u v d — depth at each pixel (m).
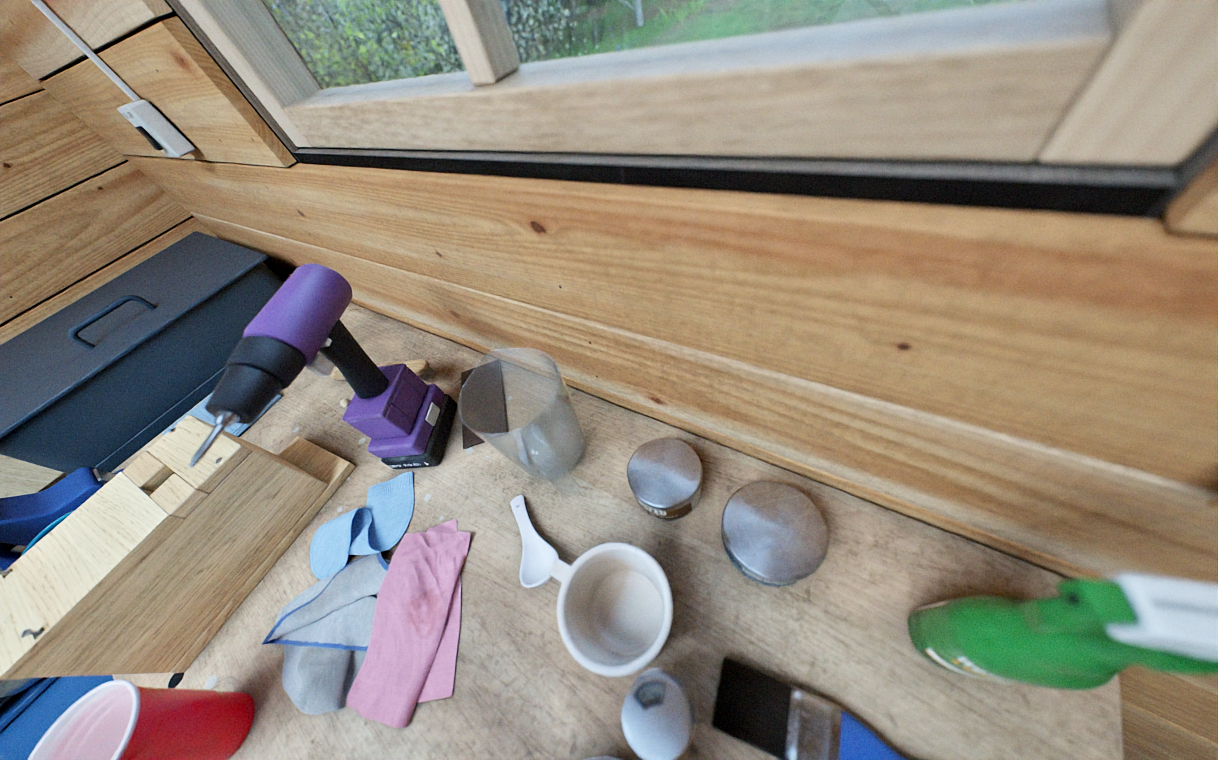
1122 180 0.154
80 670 0.369
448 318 0.635
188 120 0.548
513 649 0.384
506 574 0.430
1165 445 0.205
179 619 0.428
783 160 0.221
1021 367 0.213
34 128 0.820
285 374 0.354
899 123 0.180
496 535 0.460
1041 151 0.166
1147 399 0.193
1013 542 0.337
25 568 0.397
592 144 0.273
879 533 0.374
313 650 0.398
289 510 0.503
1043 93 0.152
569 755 0.327
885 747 0.281
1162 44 0.130
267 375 0.342
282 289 0.382
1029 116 0.158
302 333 0.370
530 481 0.494
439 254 0.470
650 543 0.416
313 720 0.385
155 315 0.755
